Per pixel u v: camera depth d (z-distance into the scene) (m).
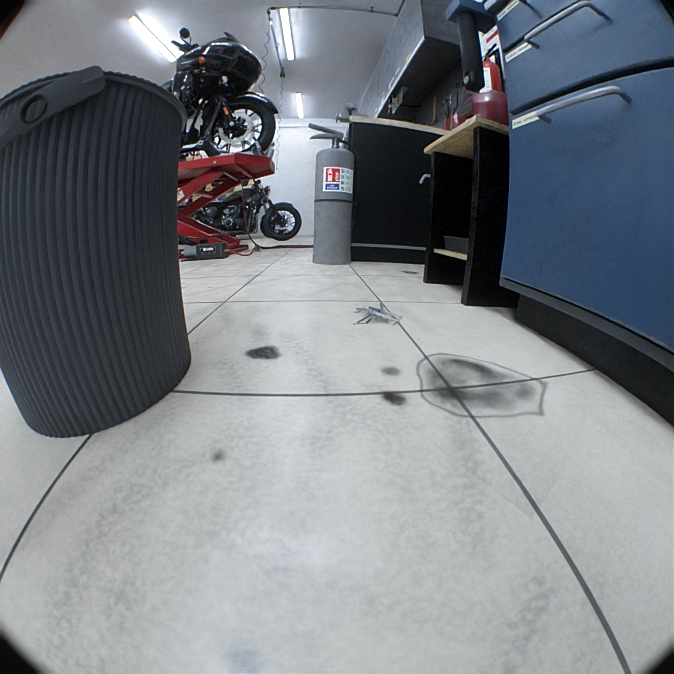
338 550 0.131
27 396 0.136
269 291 0.763
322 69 2.961
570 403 0.264
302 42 2.210
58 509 0.097
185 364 0.318
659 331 0.182
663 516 0.078
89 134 0.116
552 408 0.259
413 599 0.098
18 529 0.056
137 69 1.856
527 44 0.256
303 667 0.058
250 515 0.150
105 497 0.128
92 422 0.182
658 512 0.085
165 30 1.316
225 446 0.210
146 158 0.182
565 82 0.227
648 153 0.142
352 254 1.517
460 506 0.159
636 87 0.103
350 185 1.240
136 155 0.170
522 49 0.277
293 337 0.449
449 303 0.706
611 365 0.309
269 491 0.172
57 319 0.144
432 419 0.258
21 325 0.118
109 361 0.193
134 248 0.200
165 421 0.227
